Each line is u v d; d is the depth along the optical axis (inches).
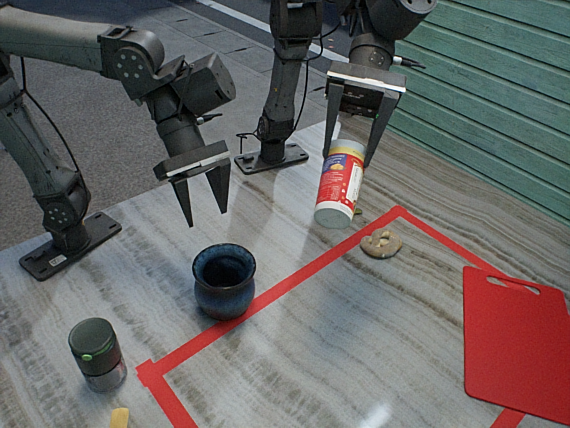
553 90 35.60
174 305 29.78
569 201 38.16
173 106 23.98
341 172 22.36
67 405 24.07
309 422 24.32
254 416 24.37
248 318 29.39
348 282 32.42
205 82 22.73
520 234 37.93
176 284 31.18
